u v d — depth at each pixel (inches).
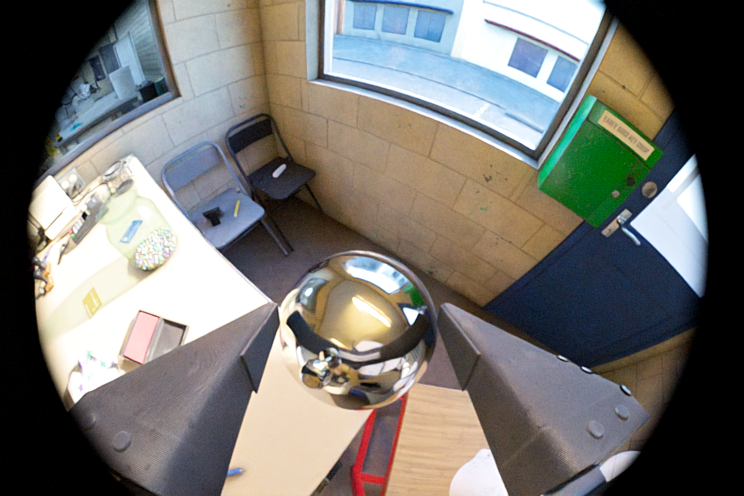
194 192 45.39
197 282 16.20
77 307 12.02
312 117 46.37
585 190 21.35
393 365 3.12
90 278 14.05
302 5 27.40
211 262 17.46
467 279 53.33
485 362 2.28
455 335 3.01
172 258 17.10
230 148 43.61
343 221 67.83
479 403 2.20
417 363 3.32
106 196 20.86
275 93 46.68
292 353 3.37
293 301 3.66
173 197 36.66
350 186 55.67
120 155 26.00
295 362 3.33
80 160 19.31
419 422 16.26
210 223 42.36
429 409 16.97
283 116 50.95
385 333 3.15
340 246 64.19
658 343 24.93
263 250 60.70
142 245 16.71
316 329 3.17
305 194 69.87
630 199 20.27
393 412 40.67
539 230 33.86
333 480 31.29
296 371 3.42
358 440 36.73
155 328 12.77
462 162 35.07
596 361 41.07
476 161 33.45
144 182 22.92
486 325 2.93
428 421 16.33
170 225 19.23
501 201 35.29
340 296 3.35
